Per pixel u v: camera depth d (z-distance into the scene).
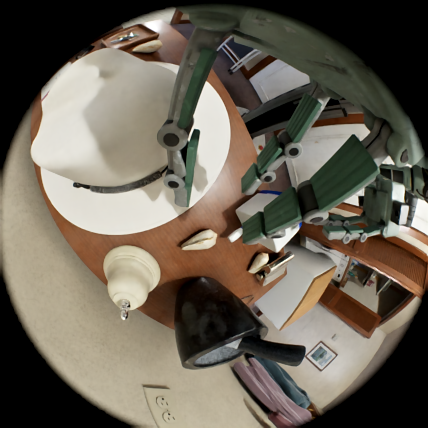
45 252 0.084
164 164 0.161
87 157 0.056
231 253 0.272
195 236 0.215
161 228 0.202
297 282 0.859
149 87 0.057
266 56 0.454
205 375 0.218
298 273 0.870
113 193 0.148
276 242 0.182
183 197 0.100
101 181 0.097
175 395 0.093
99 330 0.112
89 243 0.155
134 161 0.102
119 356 0.102
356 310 0.941
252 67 0.649
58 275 0.096
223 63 0.680
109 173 0.090
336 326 1.054
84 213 0.139
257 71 0.669
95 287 0.173
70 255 0.147
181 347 0.123
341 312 1.085
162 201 0.187
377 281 0.987
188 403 0.083
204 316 0.151
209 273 0.265
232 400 0.142
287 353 0.112
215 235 0.217
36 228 0.074
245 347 0.143
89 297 0.142
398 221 0.057
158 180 0.176
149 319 0.266
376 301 0.769
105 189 0.138
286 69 0.473
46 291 0.056
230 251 0.269
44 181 0.081
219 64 0.676
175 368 0.177
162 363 0.166
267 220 0.085
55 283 0.082
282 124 0.521
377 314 0.535
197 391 0.135
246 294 0.342
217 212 0.232
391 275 0.308
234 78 0.789
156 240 0.203
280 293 0.980
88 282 0.162
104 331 0.120
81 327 0.083
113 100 0.050
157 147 0.107
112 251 0.169
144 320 0.246
